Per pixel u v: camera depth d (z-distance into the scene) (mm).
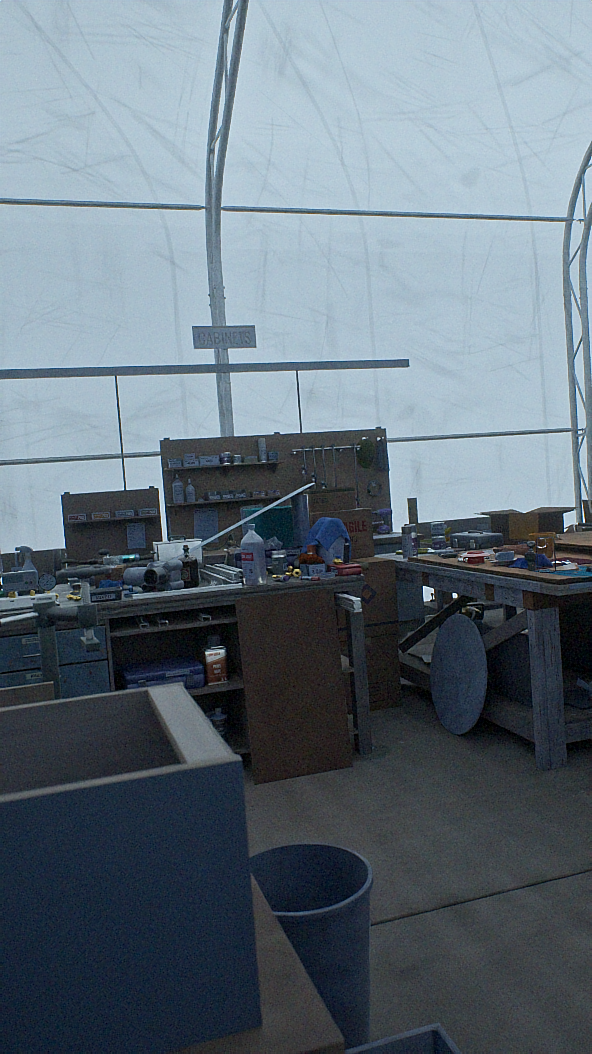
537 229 8167
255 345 7027
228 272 7296
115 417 7036
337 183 7364
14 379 6781
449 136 7345
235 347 6974
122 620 4052
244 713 3979
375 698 4843
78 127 6469
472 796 3451
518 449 8253
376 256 7716
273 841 3154
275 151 7030
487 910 2545
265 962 1066
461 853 2940
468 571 4166
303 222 7426
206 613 4080
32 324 6809
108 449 7027
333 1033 919
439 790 3543
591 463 8167
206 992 919
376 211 7429
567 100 7323
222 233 7232
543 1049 1919
